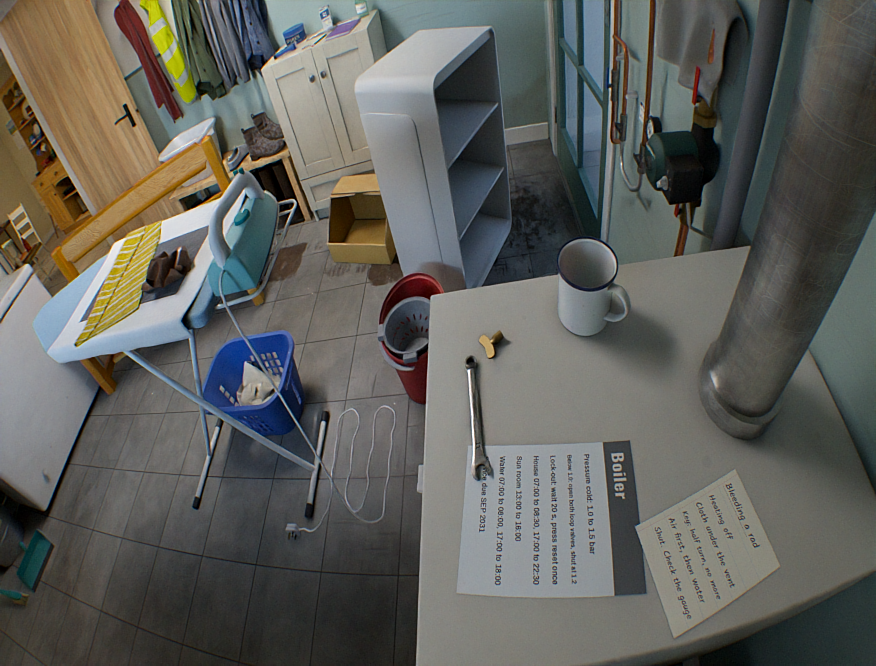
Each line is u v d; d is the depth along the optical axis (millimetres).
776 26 370
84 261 3599
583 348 524
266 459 1560
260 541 1345
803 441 359
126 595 1267
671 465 401
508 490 437
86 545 1436
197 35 1997
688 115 733
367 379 1698
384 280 2048
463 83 1684
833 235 223
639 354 496
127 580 1308
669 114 823
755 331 324
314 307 2054
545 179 2267
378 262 2127
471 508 434
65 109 2032
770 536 319
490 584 380
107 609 1233
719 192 658
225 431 1693
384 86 1293
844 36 161
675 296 535
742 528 335
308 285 2176
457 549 411
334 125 2130
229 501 1470
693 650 431
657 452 415
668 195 632
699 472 386
